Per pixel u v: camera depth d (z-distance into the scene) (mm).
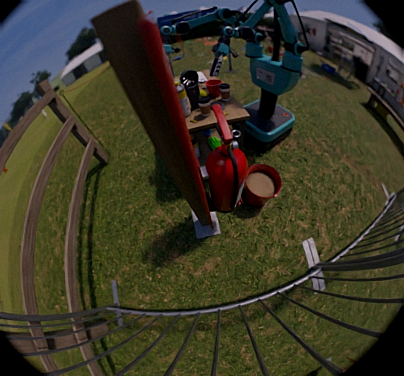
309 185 1013
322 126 1306
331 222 805
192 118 768
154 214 1169
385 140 910
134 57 148
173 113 149
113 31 105
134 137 1766
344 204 817
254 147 1324
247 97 1798
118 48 129
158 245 1028
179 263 934
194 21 512
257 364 360
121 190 1365
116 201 1309
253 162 1242
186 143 192
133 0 73
